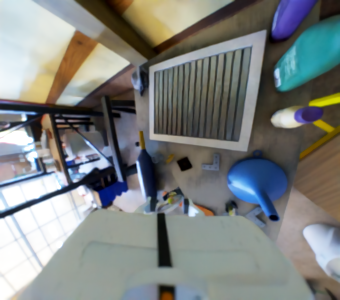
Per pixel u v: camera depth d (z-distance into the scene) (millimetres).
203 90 282
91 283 50
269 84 216
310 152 288
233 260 66
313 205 696
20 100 1351
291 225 796
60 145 1084
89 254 67
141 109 447
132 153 1798
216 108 275
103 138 2104
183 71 302
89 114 1331
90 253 67
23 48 587
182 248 74
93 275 54
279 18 153
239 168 269
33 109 870
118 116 1746
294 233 792
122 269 58
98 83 1214
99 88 1350
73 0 323
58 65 799
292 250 818
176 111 345
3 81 875
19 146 3177
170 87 334
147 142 468
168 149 414
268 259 62
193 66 281
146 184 431
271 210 158
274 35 178
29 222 3271
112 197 1826
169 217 106
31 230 3304
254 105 225
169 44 723
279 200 248
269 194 206
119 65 923
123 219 100
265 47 204
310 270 764
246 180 243
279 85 188
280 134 224
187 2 455
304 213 734
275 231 264
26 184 3239
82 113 1254
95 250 70
